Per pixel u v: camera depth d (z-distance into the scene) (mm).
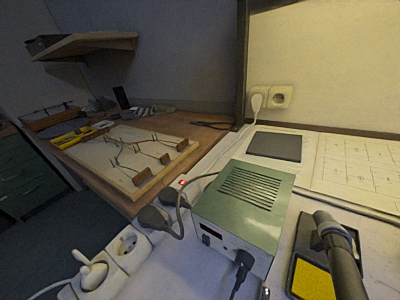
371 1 335
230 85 698
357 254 213
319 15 387
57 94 1354
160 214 272
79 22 1070
